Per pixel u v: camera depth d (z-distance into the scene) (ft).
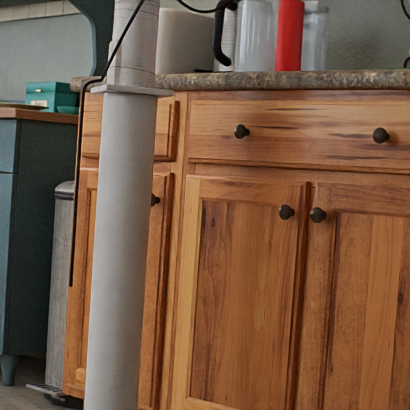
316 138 6.931
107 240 6.870
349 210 6.742
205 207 7.633
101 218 6.904
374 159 6.612
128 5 6.849
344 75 6.771
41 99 11.546
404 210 6.450
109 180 6.867
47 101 11.466
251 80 7.312
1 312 10.308
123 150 6.836
